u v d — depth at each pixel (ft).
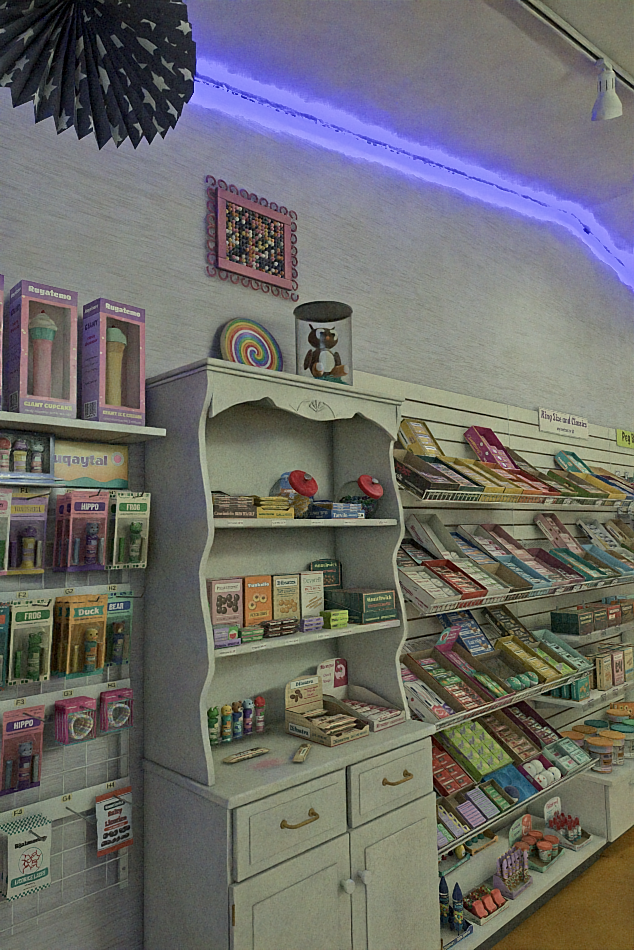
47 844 5.150
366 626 6.897
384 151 9.419
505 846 8.892
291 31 6.656
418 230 9.839
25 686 5.478
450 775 8.177
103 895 5.789
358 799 6.120
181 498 5.889
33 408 5.220
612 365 14.453
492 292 11.176
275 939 5.326
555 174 11.318
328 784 5.877
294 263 8.009
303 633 6.428
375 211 9.170
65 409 5.389
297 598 7.034
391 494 7.458
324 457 8.050
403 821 6.525
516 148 10.082
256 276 7.479
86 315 5.813
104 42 3.223
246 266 7.390
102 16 3.212
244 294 7.430
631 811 10.123
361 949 5.996
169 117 3.493
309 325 7.322
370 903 6.098
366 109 8.355
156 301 6.635
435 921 6.741
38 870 5.069
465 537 9.534
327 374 7.268
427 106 8.482
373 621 7.023
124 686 5.980
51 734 5.592
